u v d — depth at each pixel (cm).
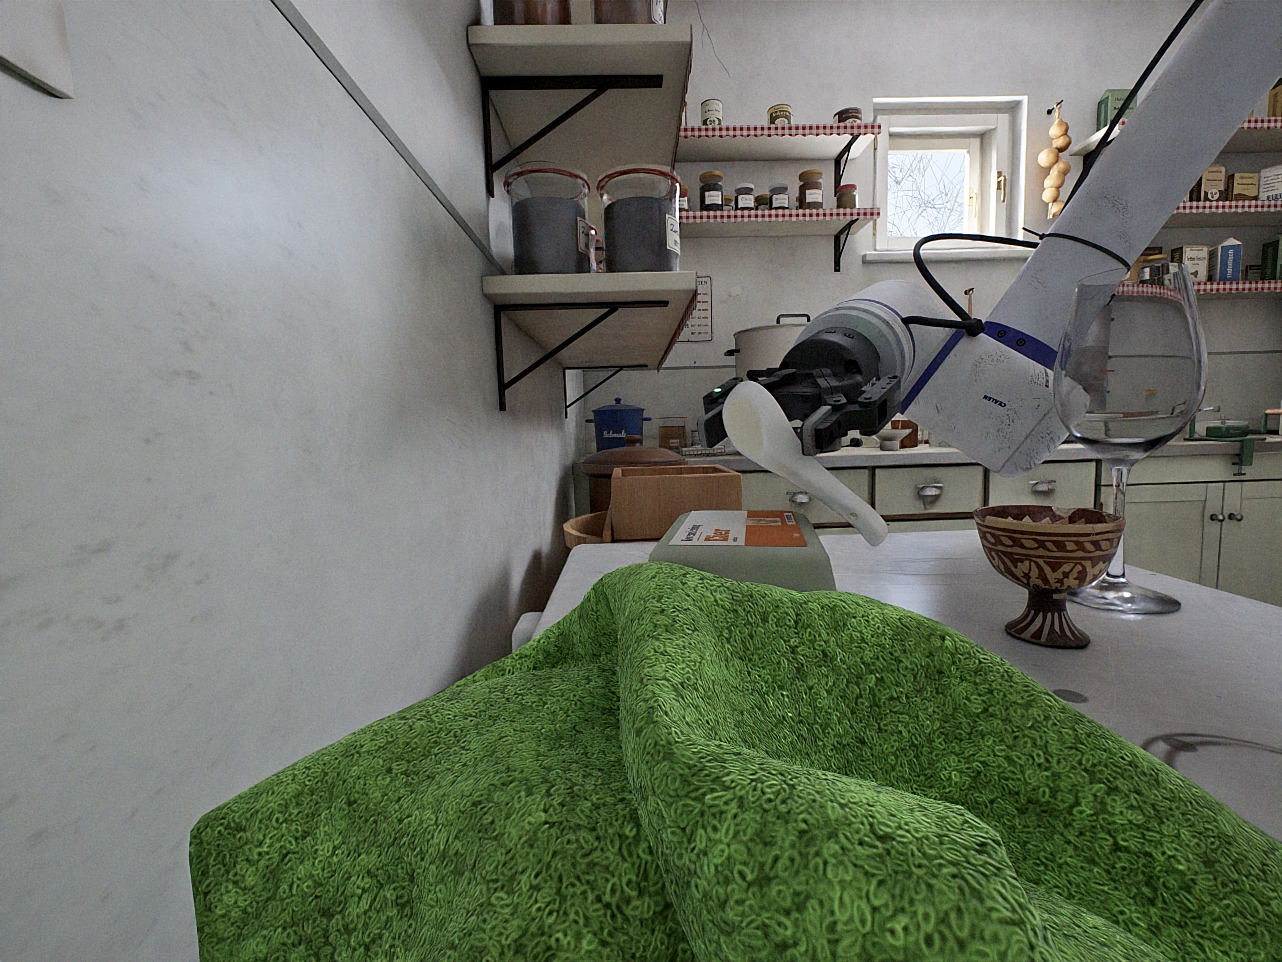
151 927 19.3
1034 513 36.4
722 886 8.6
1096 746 14.4
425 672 45.2
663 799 9.7
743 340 182.5
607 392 220.8
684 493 74.5
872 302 49.2
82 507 17.4
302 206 29.9
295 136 29.5
